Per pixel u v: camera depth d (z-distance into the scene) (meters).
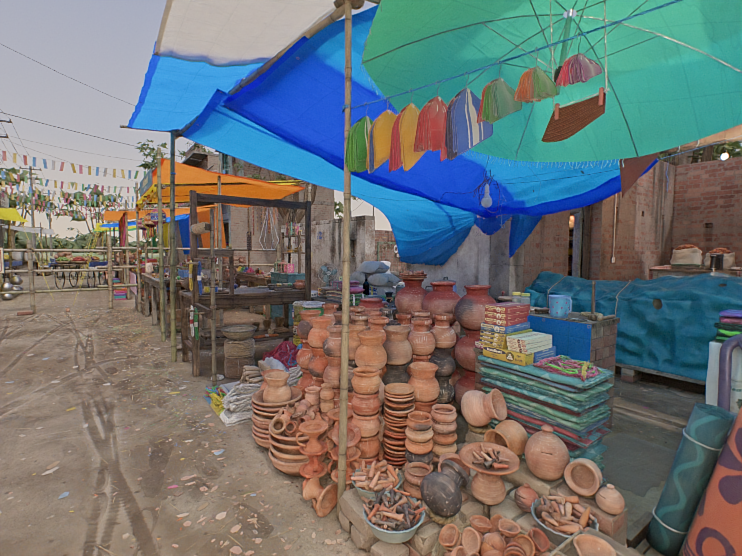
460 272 5.471
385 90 1.949
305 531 1.747
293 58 2.405
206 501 1.951
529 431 2.005
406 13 1.498
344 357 1.858
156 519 1.816
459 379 3.039
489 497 1.674
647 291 3.717
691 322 3.440
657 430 2.771
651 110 1.875
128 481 2.115
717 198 7.431
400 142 1.656
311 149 3.671
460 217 5.143
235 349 3.792
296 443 2.128
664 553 1.612
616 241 6.561
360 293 4.115
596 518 1.554
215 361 3.468
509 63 1.926
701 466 1.507
